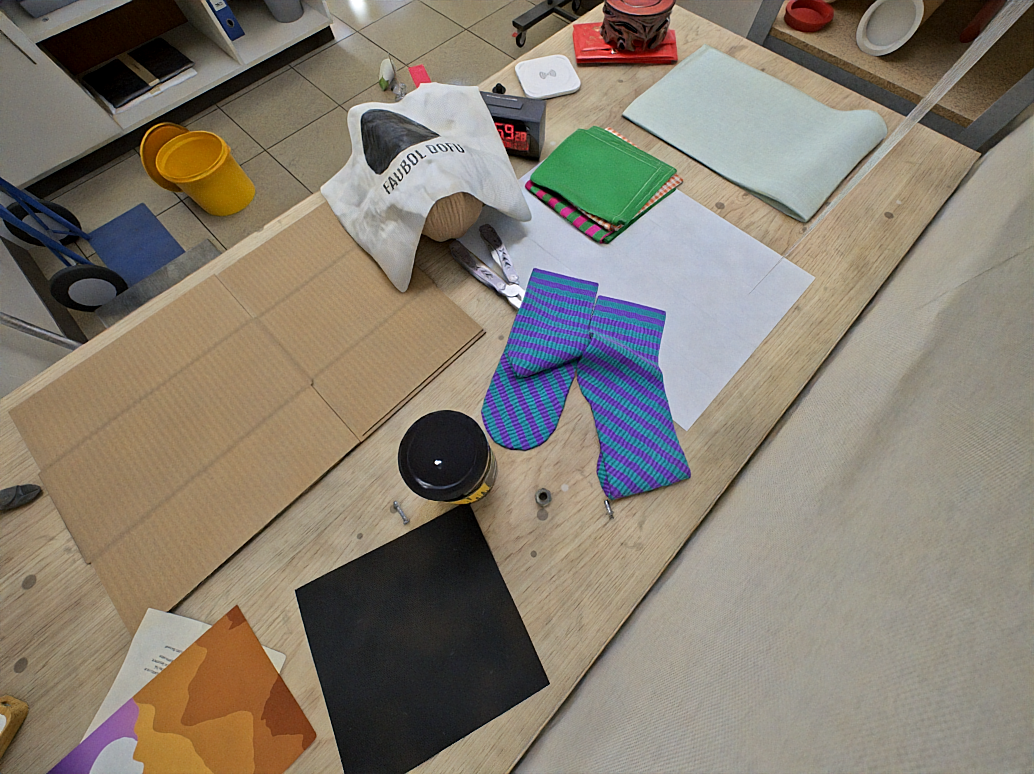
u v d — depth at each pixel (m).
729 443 0.429
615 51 0.652
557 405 0.442
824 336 0.476
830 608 0.197
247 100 1.921
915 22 0.597
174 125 1.541
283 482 0.412
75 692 0.353
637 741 0.242
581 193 0.543
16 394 0.459
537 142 0.557
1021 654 0.122
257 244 0.536
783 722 0.171
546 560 0.389
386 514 0.406
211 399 0.447
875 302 0.505
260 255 0.520
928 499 0.197
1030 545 0.143
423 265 0.520
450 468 0.293
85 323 1.470
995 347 0.243
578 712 0.333
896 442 0.253
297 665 0.359
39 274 1.527
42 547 0.398
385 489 0.415
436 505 0.409
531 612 0.373
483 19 2.144
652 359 0.461
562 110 0.628
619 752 0.248
